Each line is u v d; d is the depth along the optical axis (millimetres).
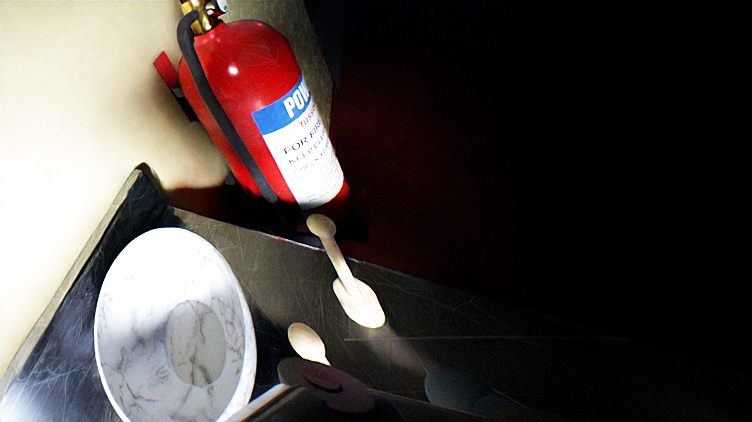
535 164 684
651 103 645
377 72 1228
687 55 671
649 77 682
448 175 775
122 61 350
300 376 56
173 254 238
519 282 562
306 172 311
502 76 893
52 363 209
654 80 672
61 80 285
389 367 140
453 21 1192
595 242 544
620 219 548
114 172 314
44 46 278
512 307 131
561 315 506
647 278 484
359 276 174
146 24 394
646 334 448
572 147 668
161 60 392
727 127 555
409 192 800
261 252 223
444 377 70
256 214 461
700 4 731
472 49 1033
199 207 413
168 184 374
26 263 234
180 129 411
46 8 286
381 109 1070
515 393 115
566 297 517
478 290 586
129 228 280
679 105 617
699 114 590
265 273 209
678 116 605
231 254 237
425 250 684
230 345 179
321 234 126
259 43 263
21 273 230
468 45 1057
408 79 1101
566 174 639
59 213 261
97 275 247
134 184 295
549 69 827
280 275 202
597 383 107
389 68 1205
